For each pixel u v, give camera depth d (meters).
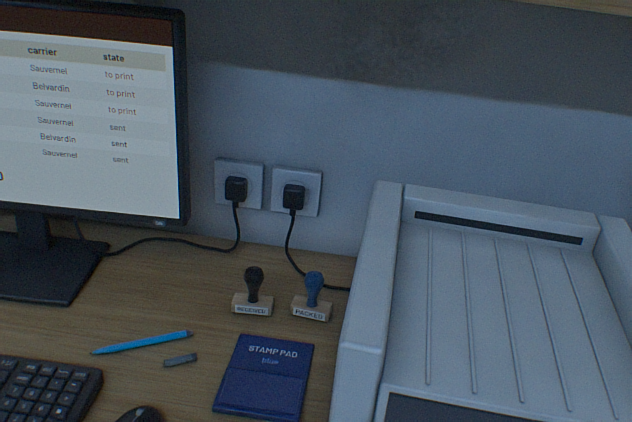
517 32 0.841
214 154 0.991
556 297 0.703
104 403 0.719
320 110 0.932
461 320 0.648
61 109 0.801
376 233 0.716
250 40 0.892
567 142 0.910
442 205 0.806
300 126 0.949
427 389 0.554
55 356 0.778
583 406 0.552
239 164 0.975
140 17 0.737
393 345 0.602
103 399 0.724
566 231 0.793
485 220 0.806
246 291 0.935
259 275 0.854
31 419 0.661
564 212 0.812
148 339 0.809
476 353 0.604
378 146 0.949
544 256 0.782
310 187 0.979
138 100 0.790
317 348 0.837
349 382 0.561
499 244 0.798
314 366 0.806
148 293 0.910
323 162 0.974
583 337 0.642
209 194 1.030
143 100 0.789
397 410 0.566
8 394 0.687
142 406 0.684
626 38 0.827
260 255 1.027
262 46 0.894
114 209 0.874
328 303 0.895
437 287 0.698
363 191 0.991
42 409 0.674
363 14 0.854
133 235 1.047
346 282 0.981
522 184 0.952
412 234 0.800
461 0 0.830
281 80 0.916
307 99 0.925
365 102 0.917
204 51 0.908
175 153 0.825
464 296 0.687
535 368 0.592
